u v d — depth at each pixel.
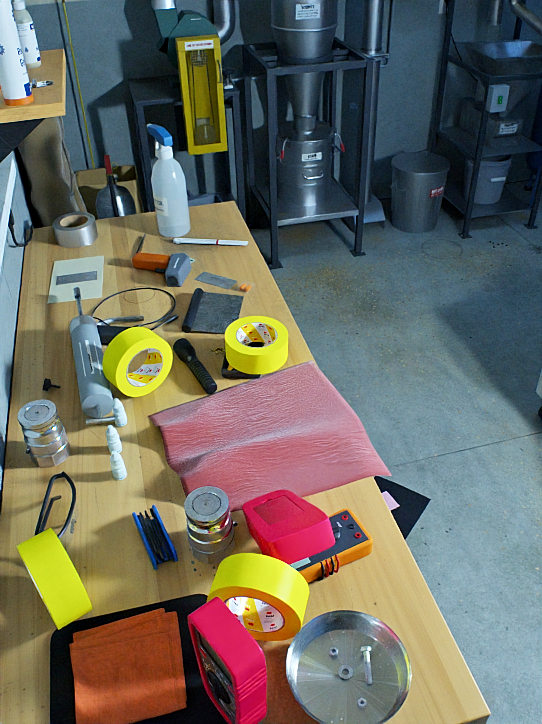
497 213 3.549
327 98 3.476
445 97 3.642
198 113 2.911
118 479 1.053
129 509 1.009
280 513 0.888
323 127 3.233
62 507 1.014
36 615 0.868
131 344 1.145
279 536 0.811
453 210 3.826
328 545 0.824
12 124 1.257
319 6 2.729
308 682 0.778
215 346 1.335
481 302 3.050
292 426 1.139
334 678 0.781
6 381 1.232
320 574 0.894
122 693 0.775
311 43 2.830
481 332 2.863
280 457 1.075
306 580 0.884
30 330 1.397
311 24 2.768
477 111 3.434
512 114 3.372
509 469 2.232
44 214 1.881
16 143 1.280
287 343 1.244
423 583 0.894
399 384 2.600
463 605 1.834
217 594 0.787
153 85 3.020
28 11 2.869
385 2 3.243
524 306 3.016
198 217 1.807
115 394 1.224
